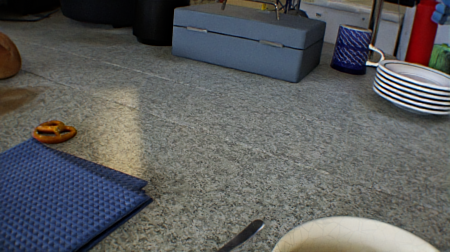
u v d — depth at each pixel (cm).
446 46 79.5
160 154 37.4
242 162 37.7
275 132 45.0
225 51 67.1
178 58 70.9
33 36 79.3
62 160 32.5
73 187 29.1
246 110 50.4
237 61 66.8
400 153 43.4
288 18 71.0
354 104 57.8
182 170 35.2
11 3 109.5
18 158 31.7
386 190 35.4
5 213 25.0
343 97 60.3
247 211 30.5
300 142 43.2
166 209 29.6
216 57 68.2
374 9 84.6
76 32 85.4
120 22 89.6
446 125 54.4
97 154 36.0
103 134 39.9
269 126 46.4
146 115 45.6
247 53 65.5
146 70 62.2
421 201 34.0
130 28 94.0
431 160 42.5
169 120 45.2
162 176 33.9
